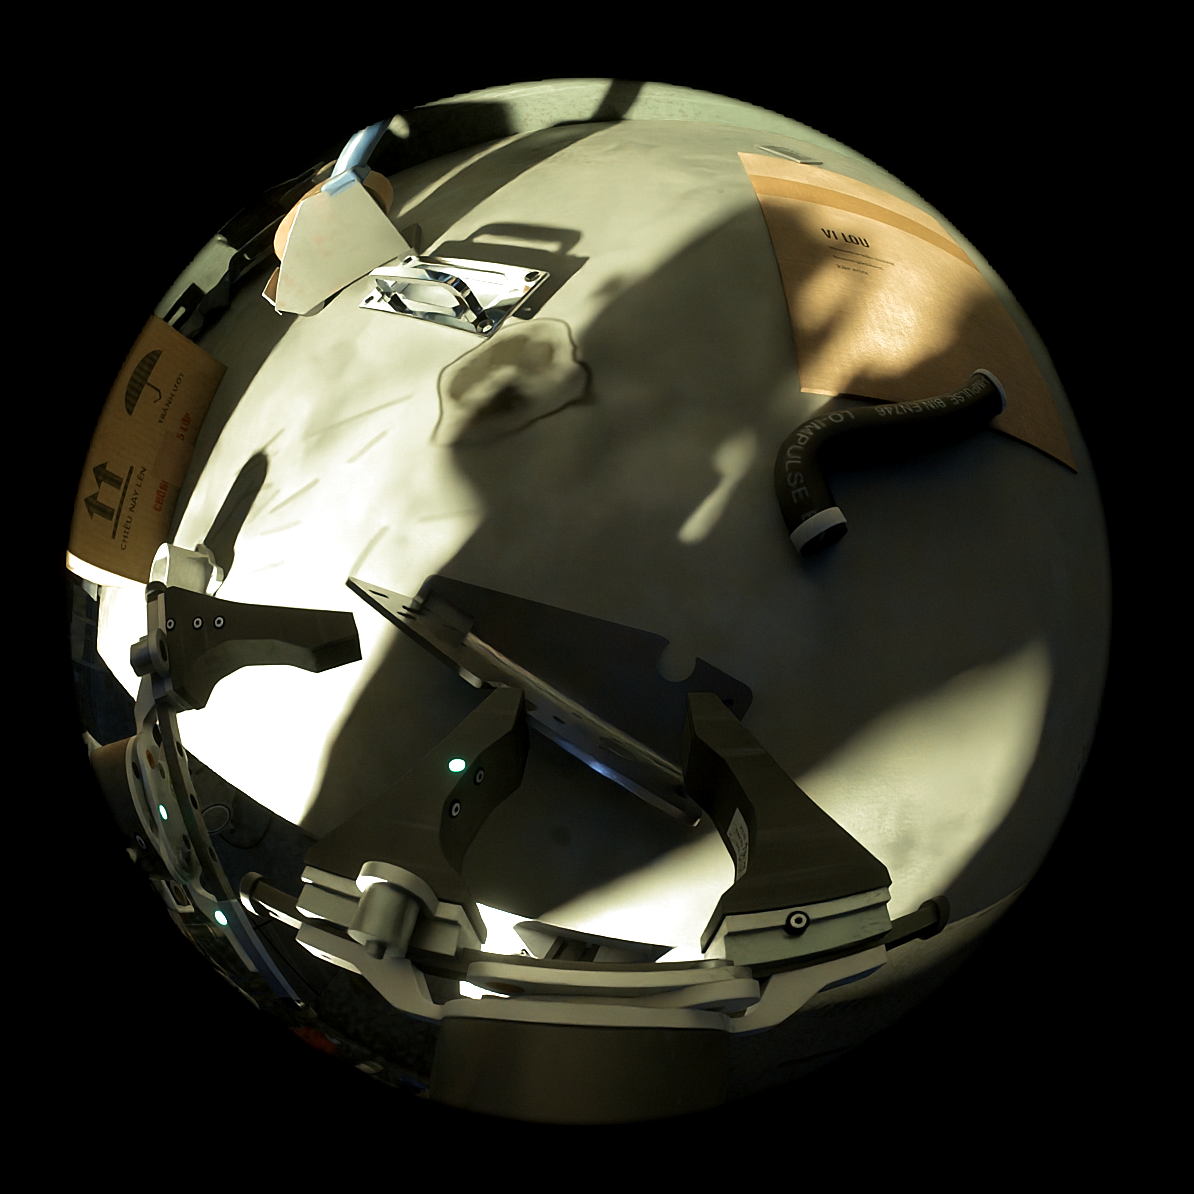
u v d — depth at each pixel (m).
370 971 0.065
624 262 0.242
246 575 0.267
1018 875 0.118
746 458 0.202
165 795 0.090
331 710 0.229
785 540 0.192
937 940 0.694
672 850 0.179
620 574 0.206
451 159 0.356
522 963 0.073
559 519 0.217
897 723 0.166
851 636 0.178
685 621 0.196
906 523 0.179
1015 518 0.163
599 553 0.210
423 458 0.244
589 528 0.213
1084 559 0.140
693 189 0.249
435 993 0.989
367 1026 0.996
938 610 0.169
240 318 0.385
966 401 0.153
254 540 0.271
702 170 0.254
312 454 0.270
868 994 0.711
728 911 0.077
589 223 0.259
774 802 0.103
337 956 0.066
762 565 0.192
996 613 0.160
